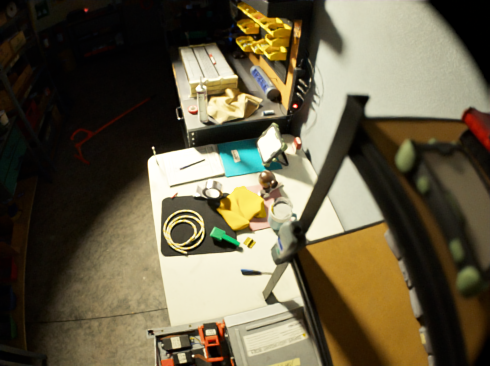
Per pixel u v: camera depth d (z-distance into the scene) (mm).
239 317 866
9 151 1585
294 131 1560
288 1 880
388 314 554
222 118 1405
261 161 1425
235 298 1062
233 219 1222
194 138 1453
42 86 3550
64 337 1616
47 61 3603
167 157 1443
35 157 2040
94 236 2061
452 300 182
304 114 1373
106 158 2506
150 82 3220
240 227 1207
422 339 496
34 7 2554
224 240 1193
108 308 1758
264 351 778
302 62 1143
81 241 2037
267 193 1305
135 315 1739
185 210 1266
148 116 2820
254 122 1448
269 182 1270
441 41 388
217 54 1662
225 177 1379
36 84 3642
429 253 215
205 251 1168
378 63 693
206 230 1220
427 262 218
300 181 1362
